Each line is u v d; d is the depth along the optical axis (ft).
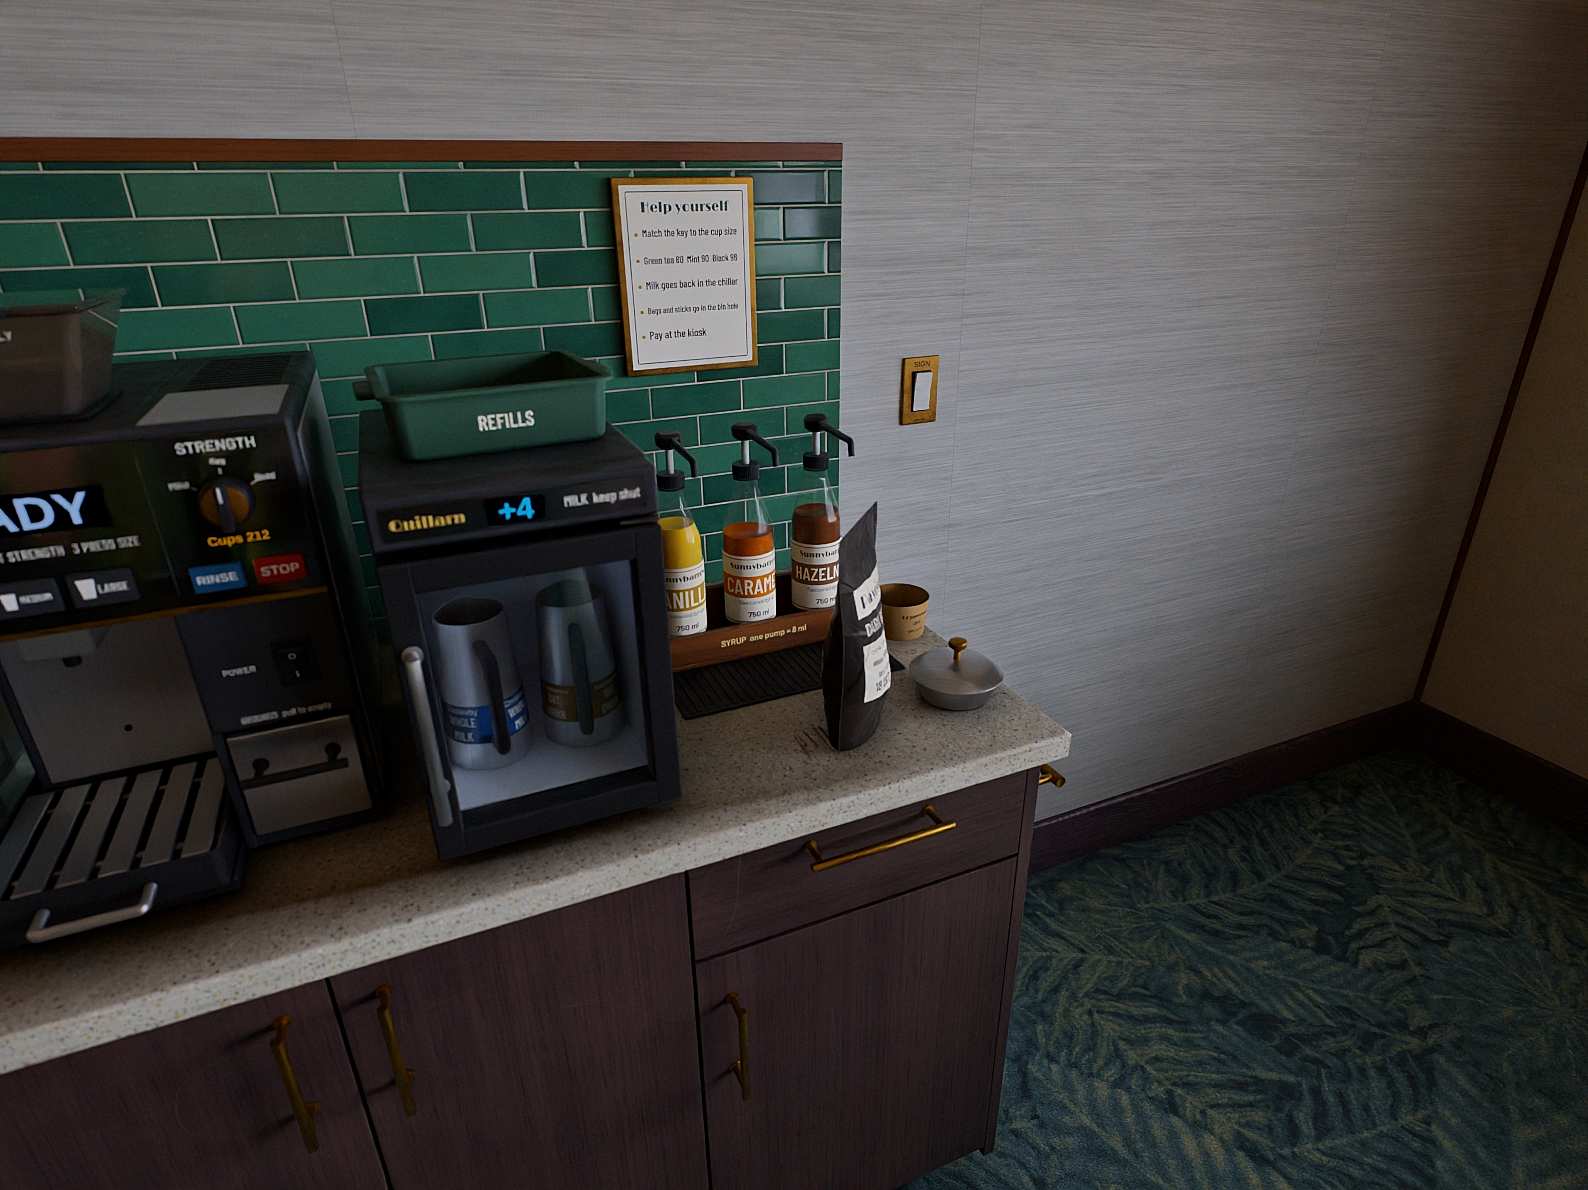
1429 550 7.761
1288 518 6.852
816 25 4.182
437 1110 3.176
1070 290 5.291
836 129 4.398
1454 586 8.034
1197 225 5.484
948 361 5.139
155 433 2.426
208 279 3.593
